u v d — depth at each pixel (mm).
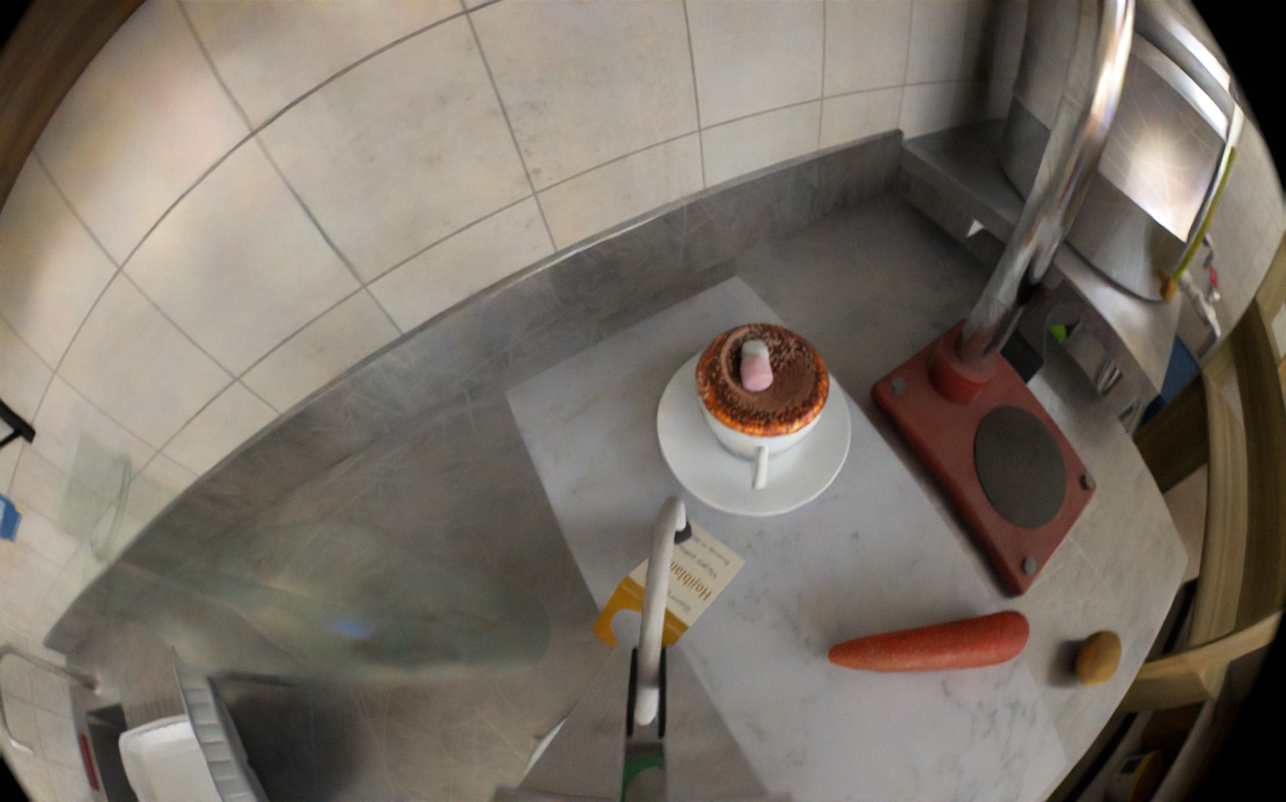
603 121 287
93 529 263
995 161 373
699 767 86
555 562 320
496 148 270
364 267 289
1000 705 179
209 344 254
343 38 163
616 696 116
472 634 300
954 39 299
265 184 203
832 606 260
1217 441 277
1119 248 218
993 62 339
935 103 380
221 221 200
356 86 191
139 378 225
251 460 343
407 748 255
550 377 405
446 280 335
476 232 315
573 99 264
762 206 404
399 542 351
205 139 156
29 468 156
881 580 259
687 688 118
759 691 242
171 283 202
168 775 176
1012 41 307
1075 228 263
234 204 199
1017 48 320
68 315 144
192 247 197
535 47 223
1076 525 224
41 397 148
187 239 191
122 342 196
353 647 306
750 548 294
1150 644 125
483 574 325
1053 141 120
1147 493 198
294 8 131
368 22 163
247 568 364
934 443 284
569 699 265
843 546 279
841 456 294
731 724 234
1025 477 245
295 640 314
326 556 356
